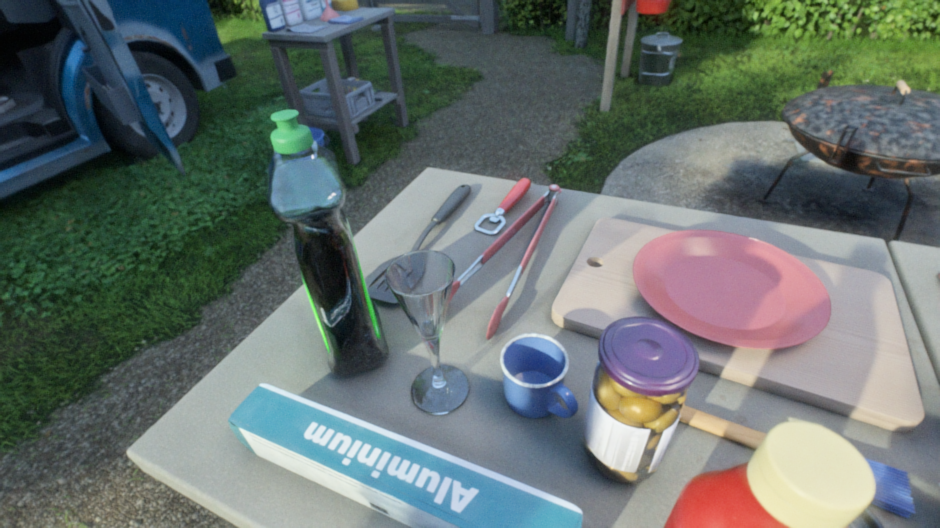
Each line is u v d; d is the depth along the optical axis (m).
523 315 0.548
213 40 3.202
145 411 1.512
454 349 0.515
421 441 0.430
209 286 2.001
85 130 2.566
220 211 2.502
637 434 0.328
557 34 4.723
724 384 0.456
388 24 2.844
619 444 0.344
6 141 2.449
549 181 2.514
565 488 0.388
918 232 1.953
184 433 0.454
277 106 3.615
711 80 3.548
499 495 0.341
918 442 0.398
